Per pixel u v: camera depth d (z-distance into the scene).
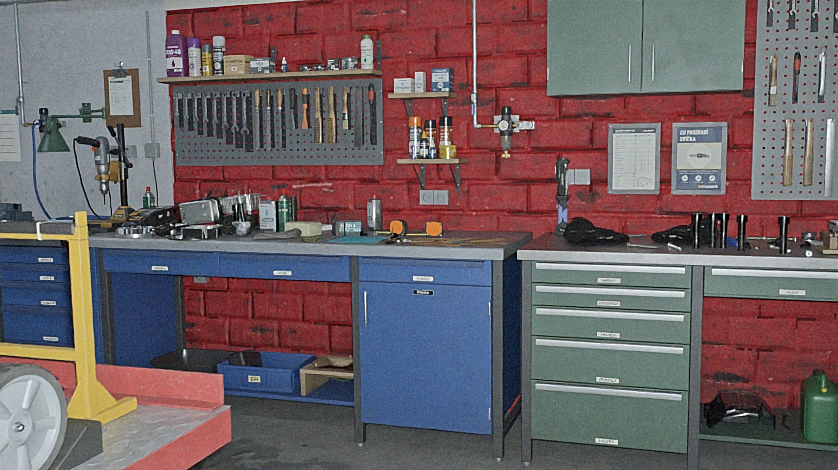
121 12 4.457
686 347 3.077
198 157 4.386
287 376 3.894
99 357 3.926
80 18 4.542
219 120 4.322
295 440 3.670
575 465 3.345
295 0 4.138
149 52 4.416
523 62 3.832
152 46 4.421
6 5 4.621
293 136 4.202
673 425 3.124
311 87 4.142
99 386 1.603
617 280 3.127
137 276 4.175
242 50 4.265
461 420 3.393
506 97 3.869
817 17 3.409
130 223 4.022
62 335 3.980
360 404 3.551
